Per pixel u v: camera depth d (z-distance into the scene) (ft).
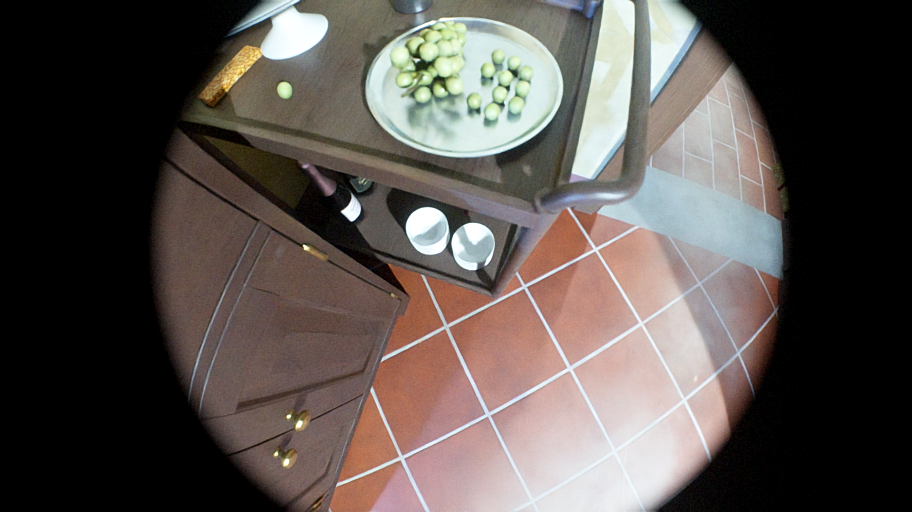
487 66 1.105
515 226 3.021
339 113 1.121
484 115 1.094
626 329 3.082
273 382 1.180
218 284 0.771
